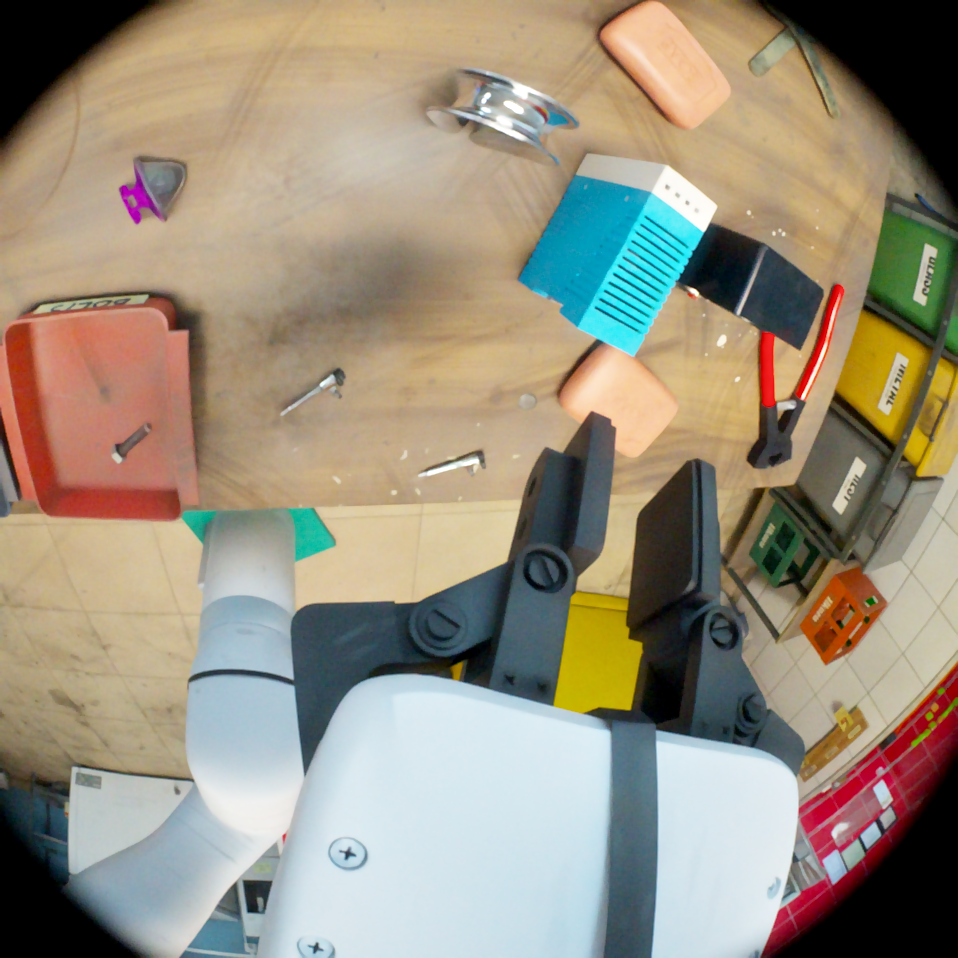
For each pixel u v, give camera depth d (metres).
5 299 0.225
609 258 0.236
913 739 2.855
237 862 0.281
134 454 0.319
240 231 0.261
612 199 0.242
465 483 0.409
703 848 0.064
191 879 0.240
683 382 0.400
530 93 0.173
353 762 0.066
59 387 0.273
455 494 0.413
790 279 0.245
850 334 0.412
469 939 0.050
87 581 1.392
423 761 0.067
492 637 0.096
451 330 0.333
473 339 0.340
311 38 0.197
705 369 0.397
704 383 0.406
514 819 0.064
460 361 0.347
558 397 0.382
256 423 0.337
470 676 0.106
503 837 0.062
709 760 0.077
